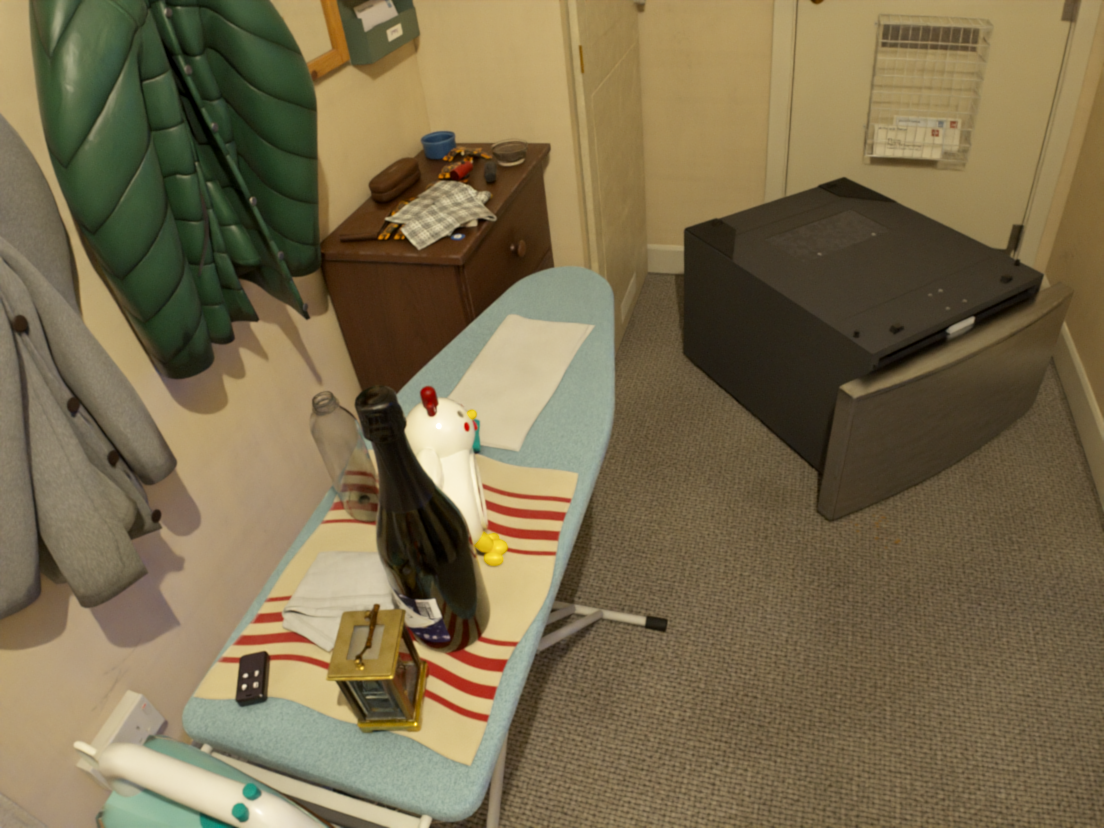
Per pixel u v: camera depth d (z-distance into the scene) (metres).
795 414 2.044
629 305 2.661
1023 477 1.969
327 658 0.765
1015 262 1.911
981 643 1.606
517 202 1.734
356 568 0.828
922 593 1.727
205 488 1.314
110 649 1.124
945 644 1.616
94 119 0.808
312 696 0.730
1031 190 2.373
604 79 2.042
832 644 1.653
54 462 0.829
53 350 0.855
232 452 1.376
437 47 1.826
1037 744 1.411
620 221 2.397
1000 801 1.337
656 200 2.800
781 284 1.932
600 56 1.980
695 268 2.237
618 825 1.397
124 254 0.910
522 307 1.258
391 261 1.475
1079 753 1.381
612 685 1.634
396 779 0.658
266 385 1.454
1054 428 2.100
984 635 1.620
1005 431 2.112
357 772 0.666
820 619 1.707
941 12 2.112
